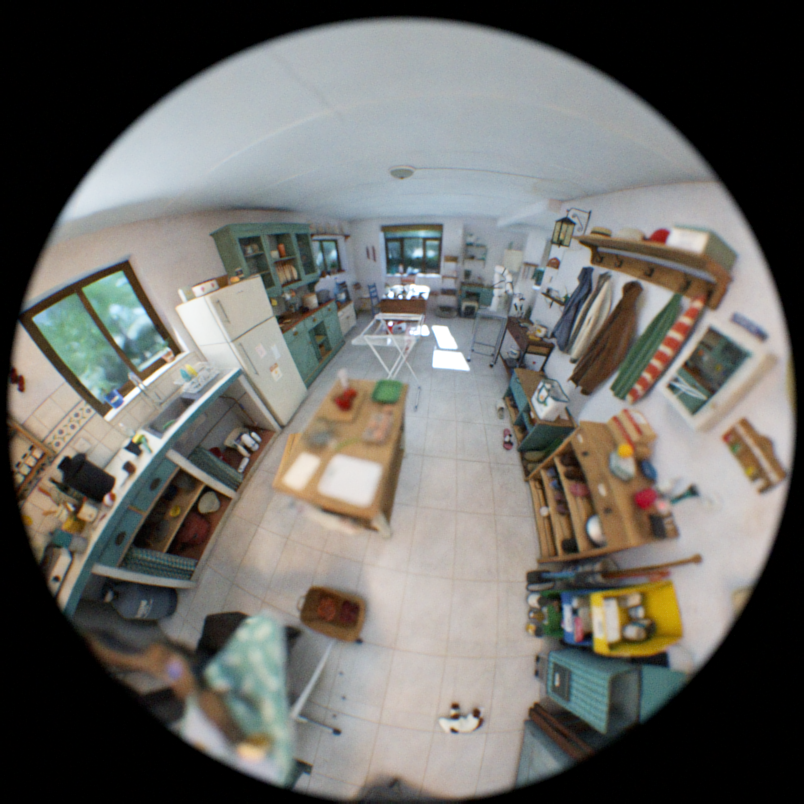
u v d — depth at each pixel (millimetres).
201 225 989
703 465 371
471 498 1475
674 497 451
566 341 1446
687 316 418
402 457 1600
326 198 1682
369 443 874
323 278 3236
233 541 1180
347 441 876
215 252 1234
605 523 642
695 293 360
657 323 599
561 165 629
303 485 726
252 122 294
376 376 2727
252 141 414
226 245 1215
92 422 542
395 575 1103
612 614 434
